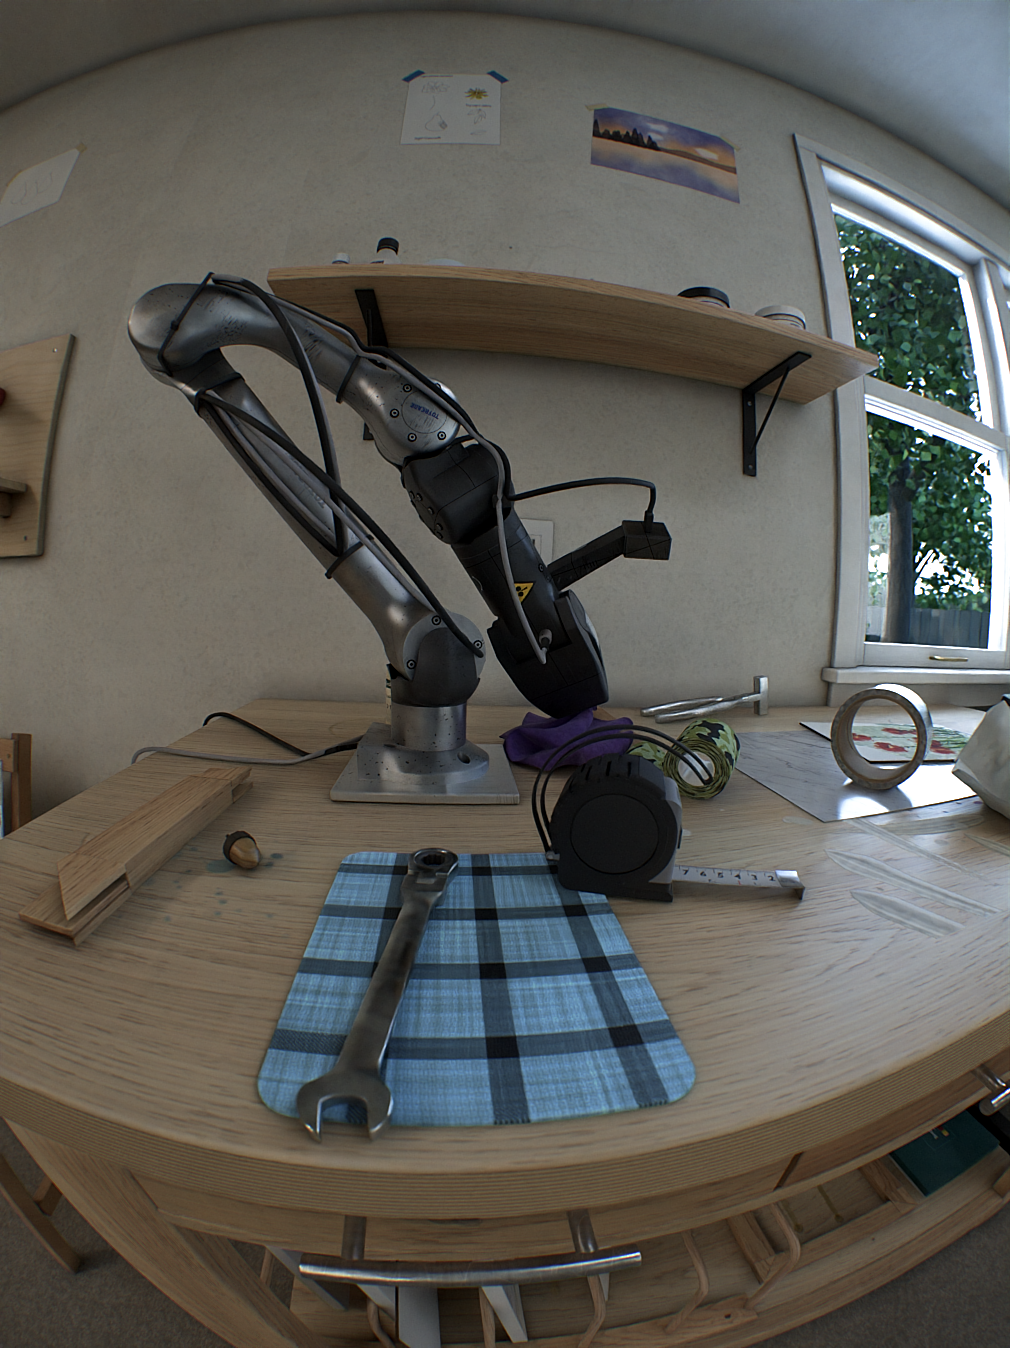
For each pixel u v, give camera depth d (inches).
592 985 7.42
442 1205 4.04
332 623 28.91
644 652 31.82
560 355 28.75
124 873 8.05
